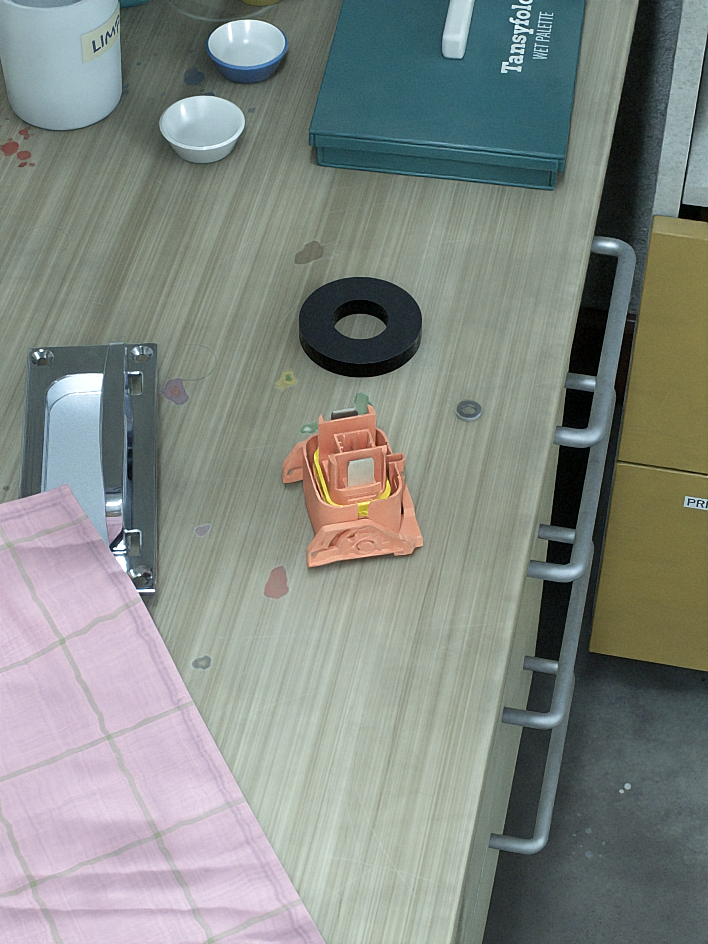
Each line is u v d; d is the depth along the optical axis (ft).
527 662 4.875
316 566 3.011
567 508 6.363
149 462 3.076
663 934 5.407
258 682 2.876
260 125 3.665
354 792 2.759
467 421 3.201
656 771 5.738
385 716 2.840
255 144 3.631
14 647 2.901
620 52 3.809
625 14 3.885
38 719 2.826
